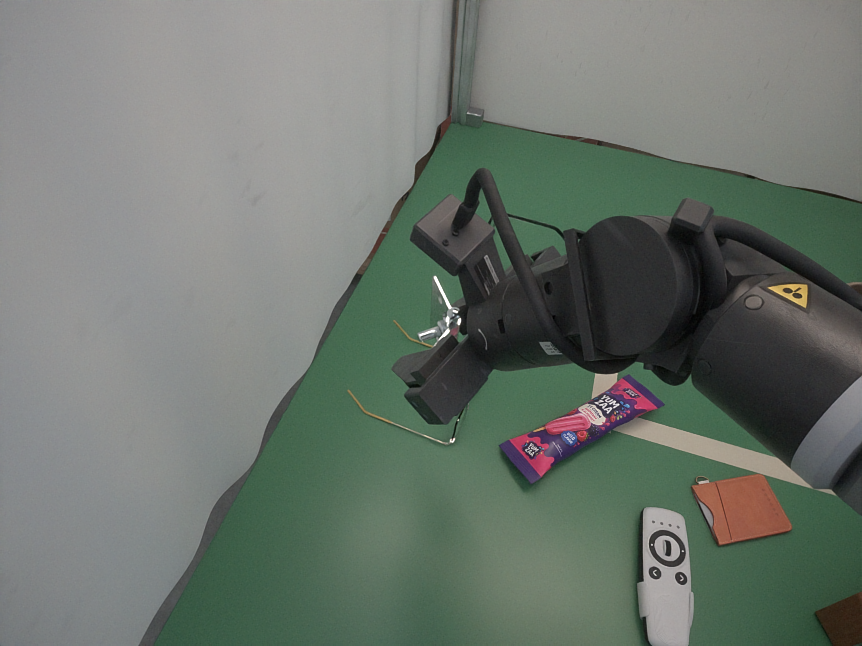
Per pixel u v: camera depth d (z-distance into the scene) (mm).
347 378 683
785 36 832
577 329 245
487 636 502
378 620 508
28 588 339
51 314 305
